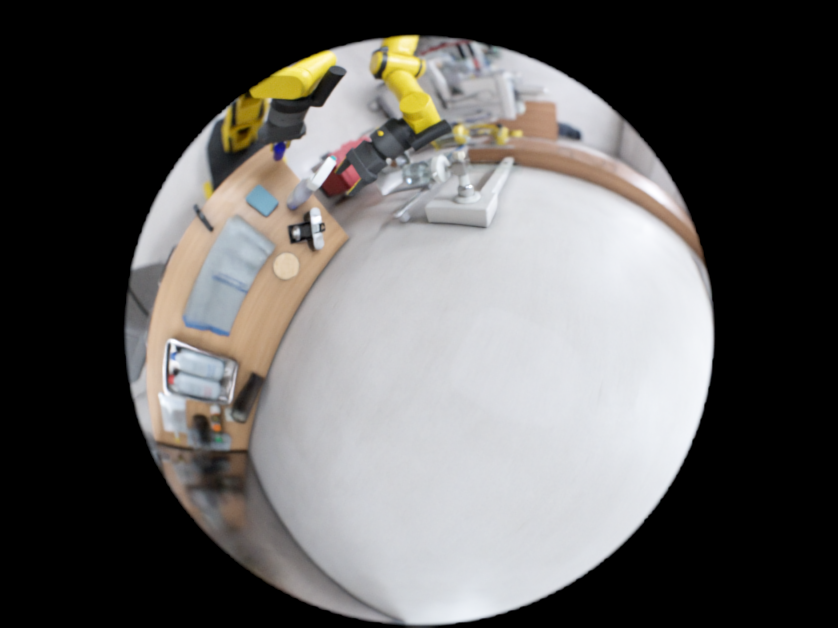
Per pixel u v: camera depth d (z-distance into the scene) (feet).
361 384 0.989
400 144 0.642
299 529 0.583
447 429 0.722
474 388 0.758
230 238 0.711
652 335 0.356
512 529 0.350
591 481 0.299
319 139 1.891
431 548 0.406
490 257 1.013
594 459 0.352
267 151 0.502
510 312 0.831
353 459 0.801
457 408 0.748
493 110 1.437
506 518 0.401
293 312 1.652
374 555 0.417
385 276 1.294
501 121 2.329
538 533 0.272
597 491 0.243
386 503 0.623
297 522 0.629
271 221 0.997
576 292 0.705
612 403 0.419
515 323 0.799
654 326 0.354
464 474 0.596
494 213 1.135
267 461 1.040
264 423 1.262
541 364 0.673
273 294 1.353
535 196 1.115
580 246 0.774
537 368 0.674
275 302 1.405
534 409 0.608
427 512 0.544
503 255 0.983
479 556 0.300
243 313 1.098
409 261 1.265
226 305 0.901
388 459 0.745
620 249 0.602
